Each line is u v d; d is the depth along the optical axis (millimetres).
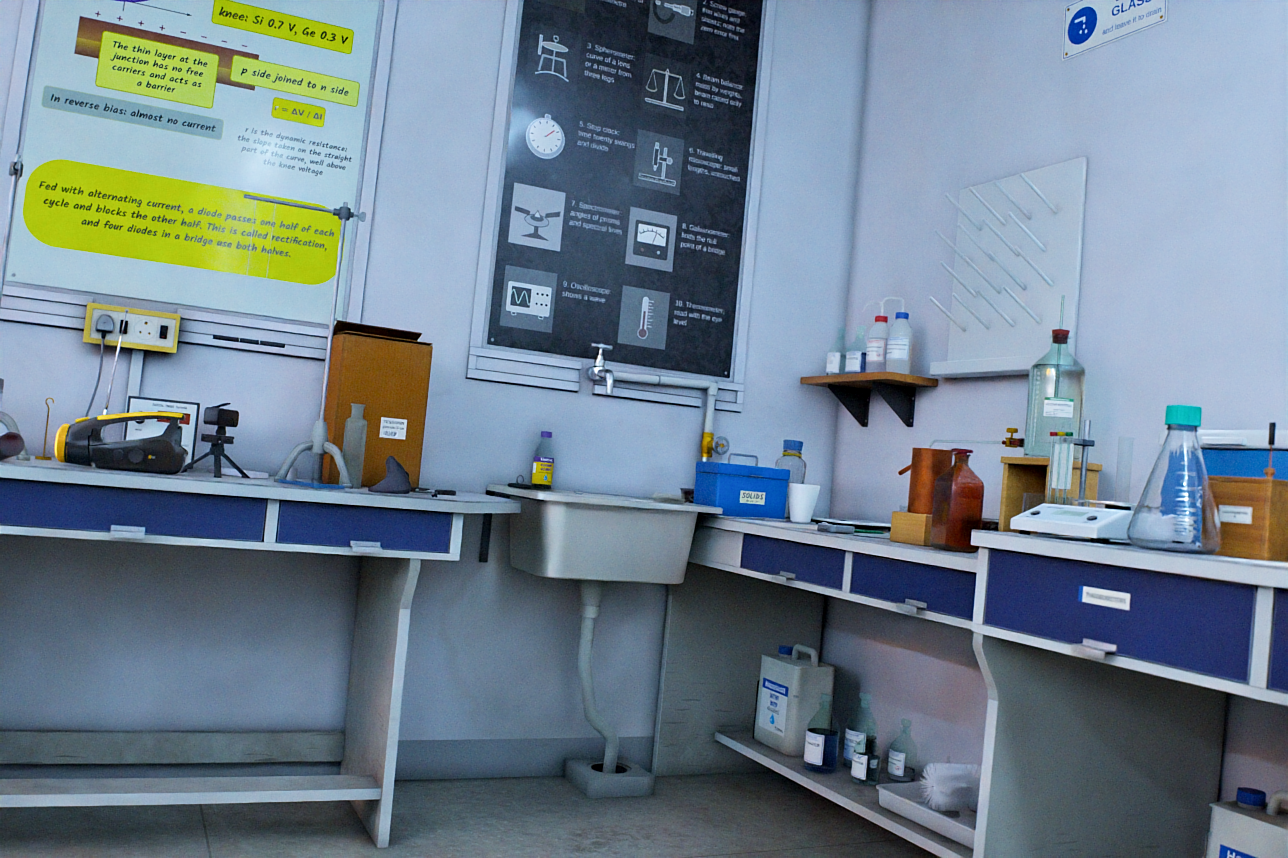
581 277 2888
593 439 2906
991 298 2689
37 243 2333
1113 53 2420
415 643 2698
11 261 2310
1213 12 2185
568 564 2500
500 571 2794
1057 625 1588
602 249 2914
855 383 2980
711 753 3016
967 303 2766
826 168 3231
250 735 2492
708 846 2408
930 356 2894
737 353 3089
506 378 2789
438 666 2723
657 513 2585
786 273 3169
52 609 2348
